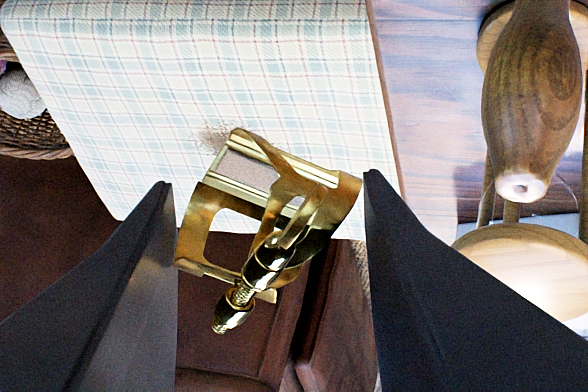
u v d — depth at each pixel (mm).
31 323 116
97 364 110
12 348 110
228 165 162
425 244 131
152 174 1311
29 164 1968
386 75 435
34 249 1812
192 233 164
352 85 1078
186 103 1168
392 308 132
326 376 1770
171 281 155
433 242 131
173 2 1089
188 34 1079
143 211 148
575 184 468
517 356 102
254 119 1168
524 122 226
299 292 1709
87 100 1211
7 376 104
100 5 1112
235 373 1556
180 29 1080
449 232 526
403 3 398
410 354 119
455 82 429
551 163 225
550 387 97
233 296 145
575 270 308
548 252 304
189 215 165
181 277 1704
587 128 370
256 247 145
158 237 146
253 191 167
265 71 1089
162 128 1227
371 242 150
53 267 1771
